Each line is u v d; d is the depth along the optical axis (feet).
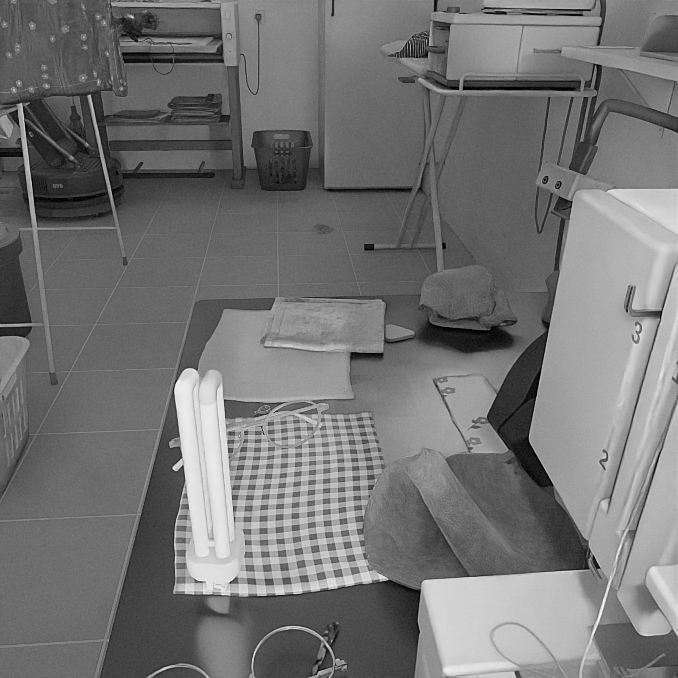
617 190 0.786
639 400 0.659
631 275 0.666
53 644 3.920
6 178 13.627
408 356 2.342
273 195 12.741
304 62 13.650
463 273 2.545
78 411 6.102
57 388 6.449
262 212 11.736
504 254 8.458
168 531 1.564
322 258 9.732
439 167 8.189
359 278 9.066
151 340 7.366
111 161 11.577
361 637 1.313
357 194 12.886
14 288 7.068
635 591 0.675
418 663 1.133
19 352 5.296
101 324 7.709
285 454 1.826
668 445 0.610
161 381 6.594
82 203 10.945
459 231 10.563
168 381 6.596
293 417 1.986
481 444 1.875
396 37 11.667
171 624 1.333
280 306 2.653
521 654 0.969
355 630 1.328
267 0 13.043
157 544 1.527
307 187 13.301
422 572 1.452
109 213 11.560
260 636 1.312
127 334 7.487
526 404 1.387
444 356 2.346
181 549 1.505
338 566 1.467
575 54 4.575
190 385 1.159
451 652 0.970
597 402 0.747
